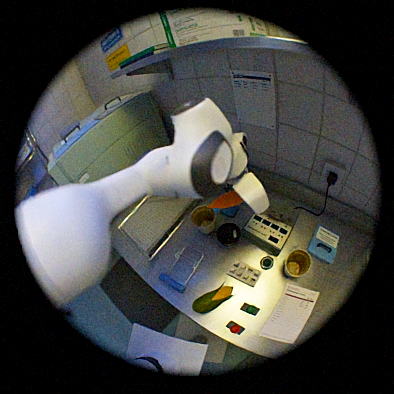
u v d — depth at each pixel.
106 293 1.381
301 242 0.534
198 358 0.390
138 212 0.765
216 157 0.247
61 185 0.523
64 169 0.516
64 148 0.516
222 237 0.597
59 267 0.083
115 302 1.304
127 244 0.707
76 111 1.165
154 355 0.378
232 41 0.196
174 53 0.278
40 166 1.033
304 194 0.601
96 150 0.615
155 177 0.285
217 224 0.680
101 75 0.852
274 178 0.662
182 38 0.280
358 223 0.445
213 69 0.475
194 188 0.246
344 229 0.490
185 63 0.509
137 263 0.636
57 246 0.087
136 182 0.286
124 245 0.706
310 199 0.593
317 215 0.566
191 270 0.578
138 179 0.291
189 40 0.278
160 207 0.754
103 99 1.108
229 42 0.201
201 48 0.239
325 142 0.409
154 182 0.292
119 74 0.430
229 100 0.549
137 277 1.476
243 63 0.396
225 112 0.606
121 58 0.627
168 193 0.296
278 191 0.698
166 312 1.198
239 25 0.188
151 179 0.293
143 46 0.510
